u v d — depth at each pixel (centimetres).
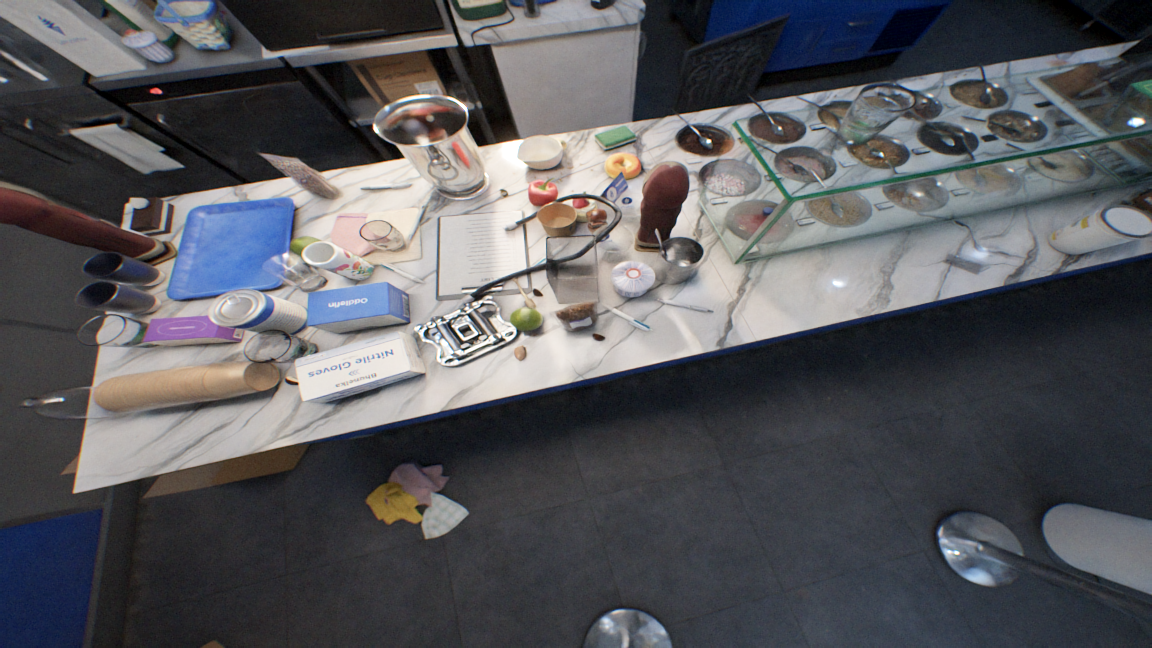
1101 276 188.3
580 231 92.3
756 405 162.0
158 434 72.7
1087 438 156.7
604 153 102.8
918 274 87.6
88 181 151.6
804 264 88.6
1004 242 91.3
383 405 75.0
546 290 85.6
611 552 139.8
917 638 129.7
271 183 98.3
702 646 128.7
